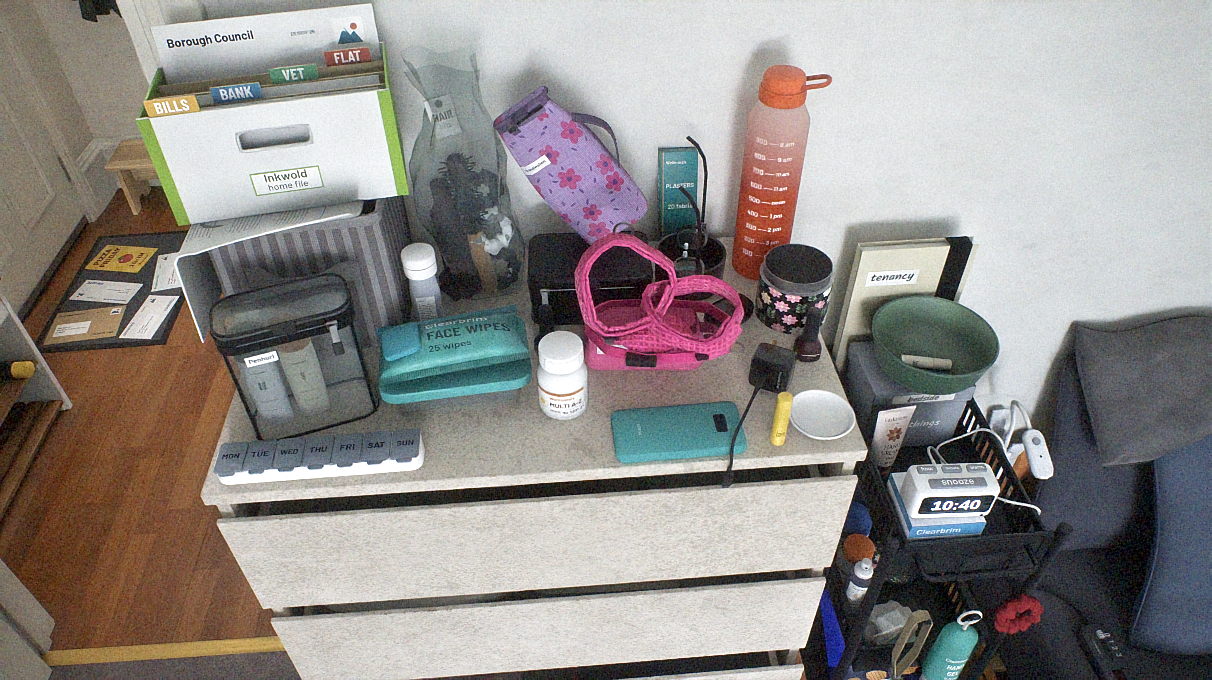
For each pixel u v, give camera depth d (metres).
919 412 1.192
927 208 1.205
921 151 1.140
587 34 0.996
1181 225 1.263
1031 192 1.200
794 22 1.005
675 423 0.900
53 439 2.399
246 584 2.043
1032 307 1.354
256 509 0.970
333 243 0.903
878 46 1.034
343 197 0.899
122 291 2.894
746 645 1.160
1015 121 1.120
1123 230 1.261
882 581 1.075
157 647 1.918
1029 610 1.043
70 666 1.887
